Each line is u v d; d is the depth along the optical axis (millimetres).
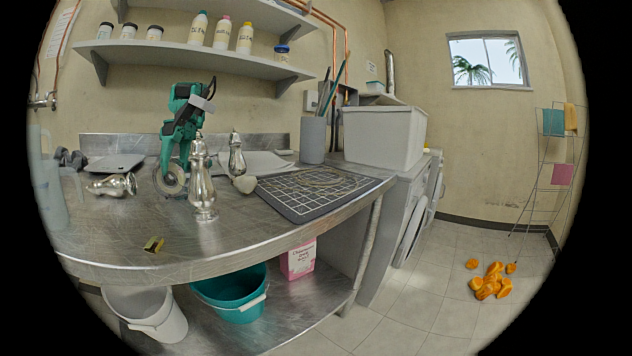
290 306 399
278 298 435
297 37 847
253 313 300
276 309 378
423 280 644
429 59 1485
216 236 164
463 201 1170
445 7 1197
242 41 572
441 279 586
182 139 262
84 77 214
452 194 1282
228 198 275
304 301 429
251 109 765
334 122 1156
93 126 275
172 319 137
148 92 448
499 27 734
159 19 419
